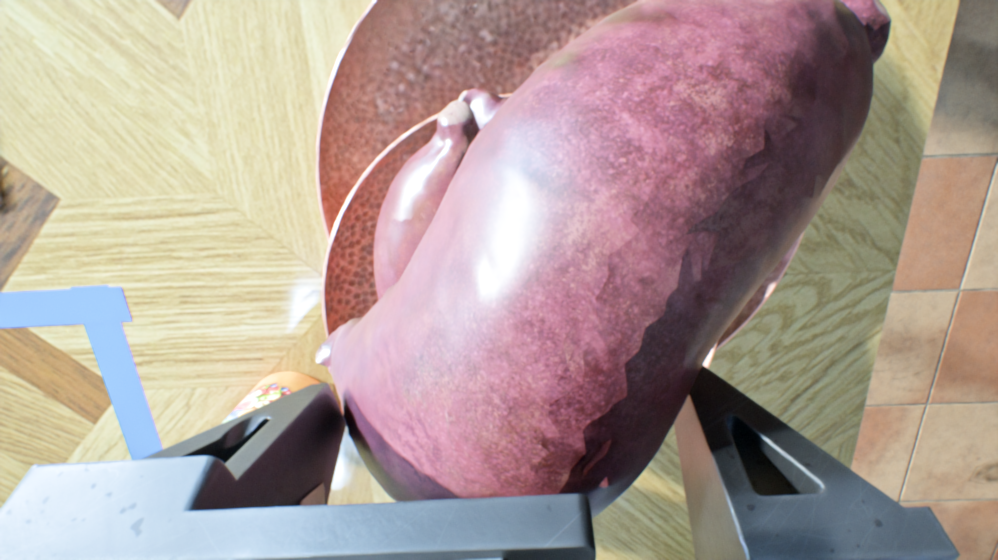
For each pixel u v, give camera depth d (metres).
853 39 0.104
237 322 0.390
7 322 0.390
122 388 0.410
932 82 0.333
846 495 0.095
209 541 0.074
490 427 0.097
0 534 0.078
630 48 0.095
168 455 0.100
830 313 0.387
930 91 0.335
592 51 0.098
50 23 0.322
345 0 0.318
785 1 0.100
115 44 0.326
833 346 0.396
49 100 0.338
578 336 0.090
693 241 0.088
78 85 0.334
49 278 0.379
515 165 0.094
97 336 0.394
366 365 0.123
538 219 0.090
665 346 0.092
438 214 0.114
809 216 0.103
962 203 1.266
